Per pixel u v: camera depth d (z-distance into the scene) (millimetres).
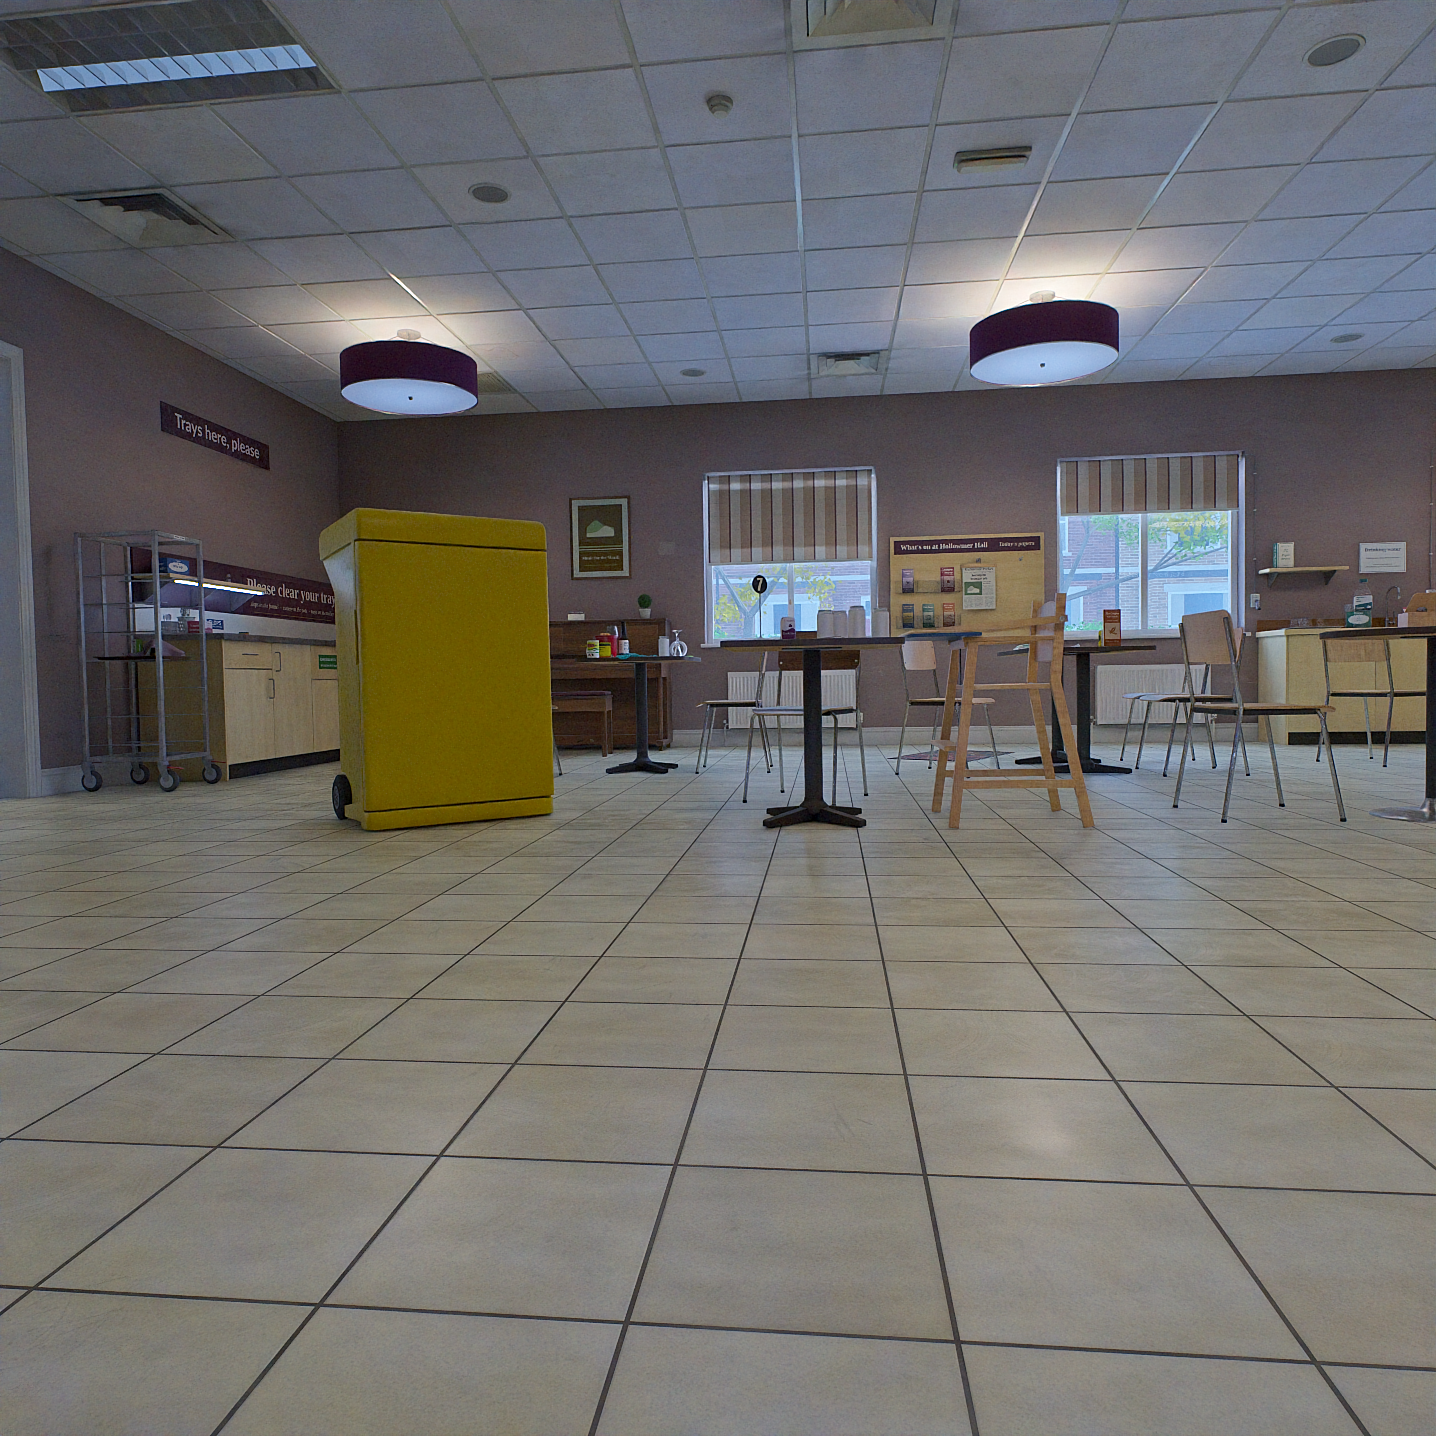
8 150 4421
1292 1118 1316
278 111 4158
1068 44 3806
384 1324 925
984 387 8338
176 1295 975
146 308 6285
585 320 6628
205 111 4148
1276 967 1984
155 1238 1076
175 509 6807
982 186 4915
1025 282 6114
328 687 7612
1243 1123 1304
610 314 6527
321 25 3621
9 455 5447
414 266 5721
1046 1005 1781
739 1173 1195
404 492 9029
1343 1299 937
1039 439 8377
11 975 2082
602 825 4096
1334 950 2096
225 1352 890
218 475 7294
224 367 7385
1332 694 6297
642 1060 1556
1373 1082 1426
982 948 2158
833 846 3491
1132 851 3292
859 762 6884
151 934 2409
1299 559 8180
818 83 4028
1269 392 8156
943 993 1858
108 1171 1228
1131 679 8280
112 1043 1672
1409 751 6995
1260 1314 917
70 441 5867
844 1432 783
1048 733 8444
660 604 8801
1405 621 3844
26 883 3076
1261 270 5994
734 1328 910
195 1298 969
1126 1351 870
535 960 2126
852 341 7135
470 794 4211
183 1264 1027
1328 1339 881
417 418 8988
